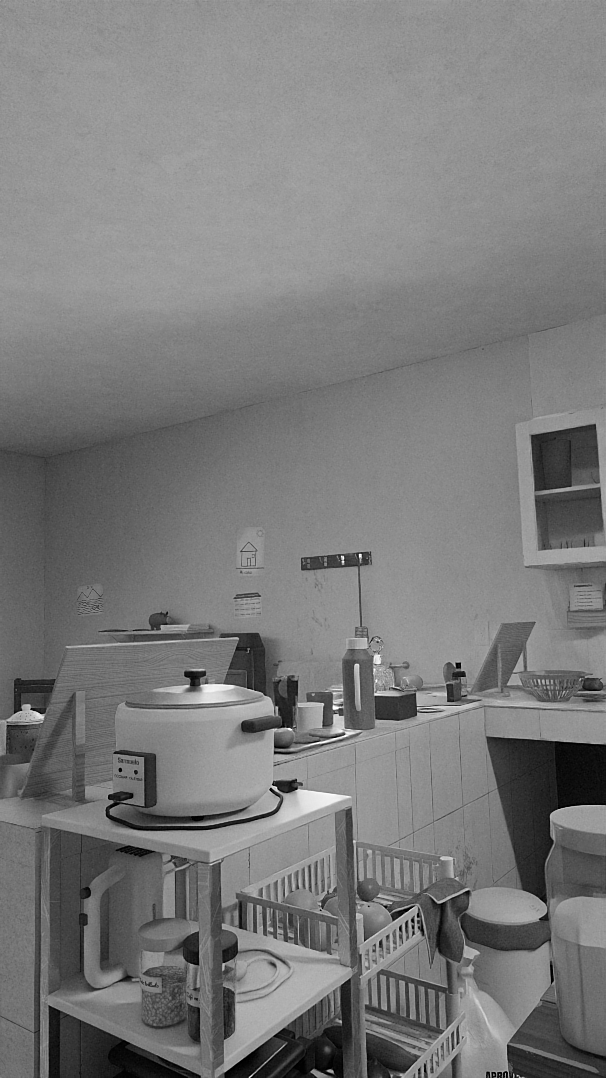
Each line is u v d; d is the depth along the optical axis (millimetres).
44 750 1315
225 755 1080
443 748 2331
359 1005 1258
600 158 2079
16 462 5301
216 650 1545
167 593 4637
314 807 1150
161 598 4666
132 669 1392
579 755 3107
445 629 3505
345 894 1186
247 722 1086
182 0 1511
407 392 3714
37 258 2543
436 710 2462
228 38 1612
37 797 1358
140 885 1158
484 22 1590
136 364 3601
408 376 3716
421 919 1433
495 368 3444
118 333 3214
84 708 1316
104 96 1777
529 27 1607
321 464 3999
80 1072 1194
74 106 1808
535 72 1741
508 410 3393
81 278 2698
